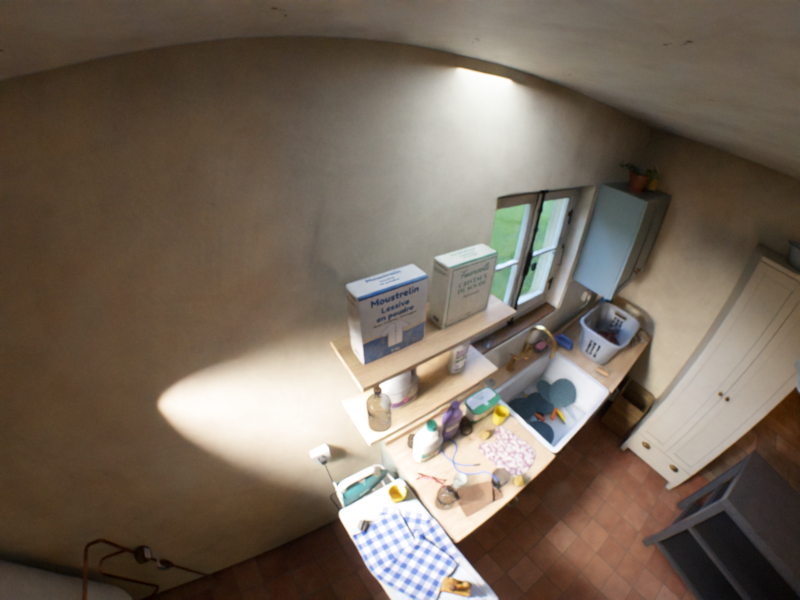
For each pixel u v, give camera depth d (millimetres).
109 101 319
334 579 1436
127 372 568
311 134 591
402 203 831
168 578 1080
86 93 286
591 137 1218
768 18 110
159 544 908
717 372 1388
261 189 592
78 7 134
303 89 525
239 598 1221
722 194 1375
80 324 449
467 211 995
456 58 665
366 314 758
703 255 1619
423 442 1237
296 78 504
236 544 1273
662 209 1640
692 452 1591
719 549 1001
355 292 743
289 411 988
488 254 942
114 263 458
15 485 416
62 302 405
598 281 1710
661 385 2143
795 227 1014
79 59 242
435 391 1174
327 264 793
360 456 1457
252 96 476
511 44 481
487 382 1753
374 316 778
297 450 1129
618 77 533
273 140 551
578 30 312
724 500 986
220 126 472
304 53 481
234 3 242
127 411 604
